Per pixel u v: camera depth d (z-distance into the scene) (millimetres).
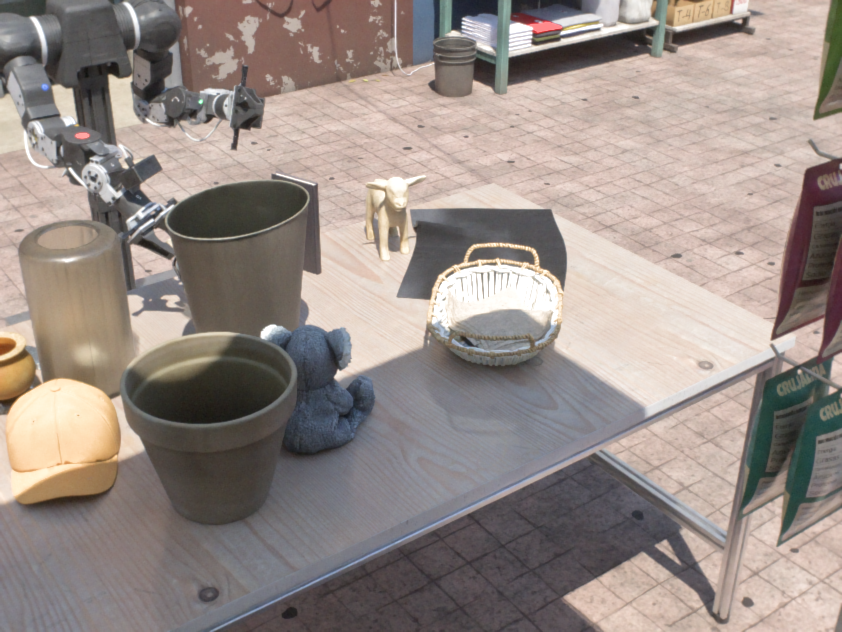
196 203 1933
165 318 2150
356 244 2434
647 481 2553
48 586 1514
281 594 1567
